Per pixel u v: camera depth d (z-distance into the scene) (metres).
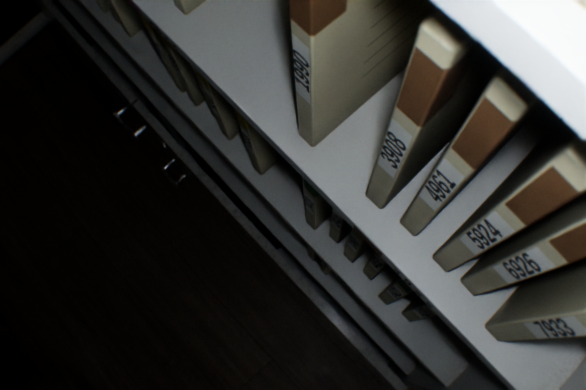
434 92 0.222
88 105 1.938
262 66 0.452
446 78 0.211
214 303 1.727
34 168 1.882
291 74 0.449
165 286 1.748
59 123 1.925
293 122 0.437
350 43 0.316
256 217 1.093
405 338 0.675
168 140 1.091
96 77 1.781
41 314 1.738
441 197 0.307
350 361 1.660
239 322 1.708
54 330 1.722
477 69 0.257
